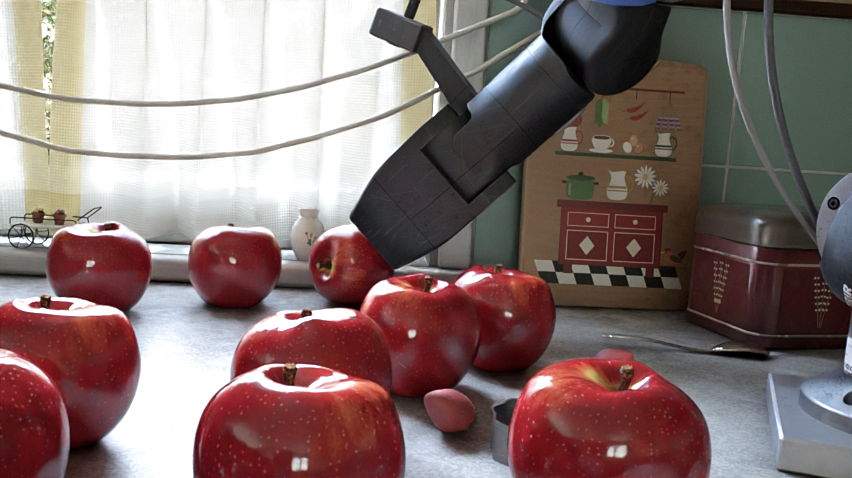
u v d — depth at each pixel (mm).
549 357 607
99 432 381
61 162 805
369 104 833
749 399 535
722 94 827
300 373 312
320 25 816
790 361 640
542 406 313
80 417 367
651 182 795
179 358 545
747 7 811
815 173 847
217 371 523
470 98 689
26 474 275
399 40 684
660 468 299
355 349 376
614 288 797
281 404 275
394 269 738
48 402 288
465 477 385
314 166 825
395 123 855
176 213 863
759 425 485
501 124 642
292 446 268
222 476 273
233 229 686
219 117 840
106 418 378
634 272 798
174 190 857
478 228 826
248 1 816
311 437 269
